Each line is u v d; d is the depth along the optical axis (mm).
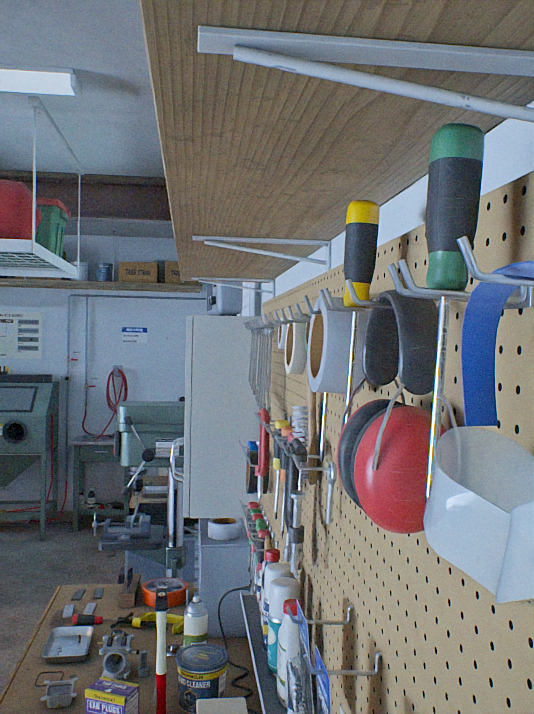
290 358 1157
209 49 374
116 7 2026
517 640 423
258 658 1155
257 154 602
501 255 454
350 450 560
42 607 4546
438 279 410
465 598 503
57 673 1881
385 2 328
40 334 6575
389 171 653
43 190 4134
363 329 701
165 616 1648
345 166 637
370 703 752
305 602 1170
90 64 2455
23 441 5986
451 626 528
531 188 416
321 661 707
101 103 2863
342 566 899
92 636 2118
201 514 1977
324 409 903
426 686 580
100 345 6650
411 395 633
